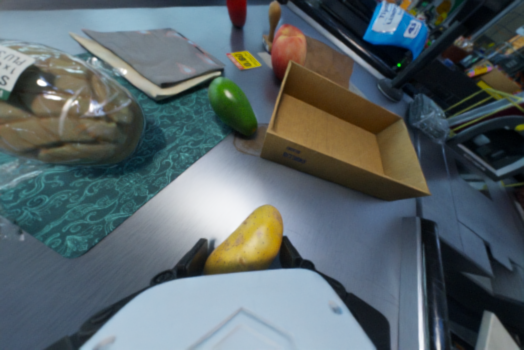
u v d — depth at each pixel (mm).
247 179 175
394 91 425
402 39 809
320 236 175
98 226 114
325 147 239
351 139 273
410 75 395
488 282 282
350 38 469
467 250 242
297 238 164
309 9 476
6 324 85
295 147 152
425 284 166
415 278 173
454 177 341
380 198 234
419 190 180
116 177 131
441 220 253
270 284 55
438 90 1190
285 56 223
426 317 150
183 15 273
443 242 233
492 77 1052
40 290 94
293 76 233
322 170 188
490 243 274
